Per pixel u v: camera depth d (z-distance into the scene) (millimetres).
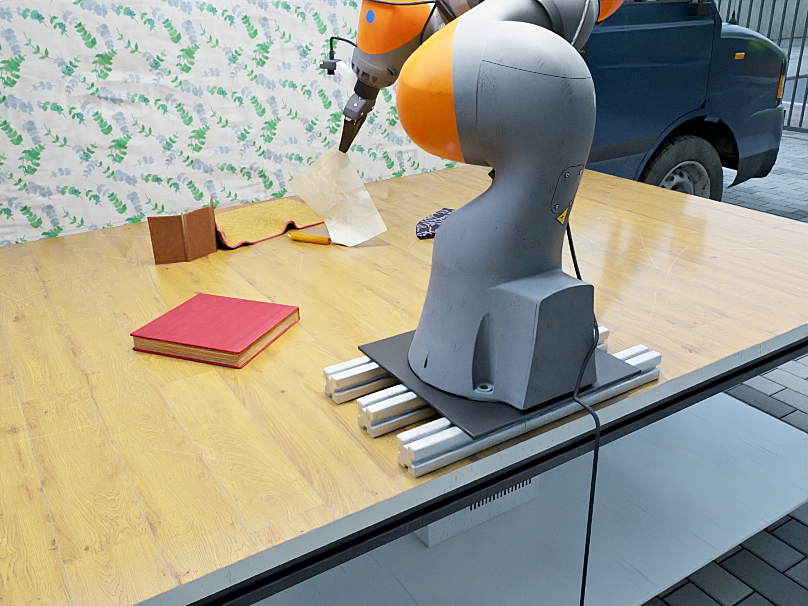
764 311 1251
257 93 1909
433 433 875
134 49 1718
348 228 1633
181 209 1902
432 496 857
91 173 1757
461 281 905
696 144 3366
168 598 705
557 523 1531
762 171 3800
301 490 836
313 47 1949
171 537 770
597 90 2886
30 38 1600
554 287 862
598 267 1468
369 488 836
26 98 1633
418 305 1317
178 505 818
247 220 1829
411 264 1515
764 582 1670
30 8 1582
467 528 1518
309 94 1986
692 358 1103
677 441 1791
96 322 1288
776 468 1682
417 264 1514
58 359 1159
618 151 3051
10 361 1157
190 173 1884
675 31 3014
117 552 751
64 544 764
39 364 1145
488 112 810
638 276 1417
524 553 1452
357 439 928
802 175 5108
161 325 1198
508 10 908
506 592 1360
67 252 1650
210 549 751
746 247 1553
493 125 815
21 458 910
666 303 1294
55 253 1646
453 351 927
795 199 4558
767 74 3471
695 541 1470
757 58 3367
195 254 1576
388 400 937
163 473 874
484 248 878
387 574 1410
